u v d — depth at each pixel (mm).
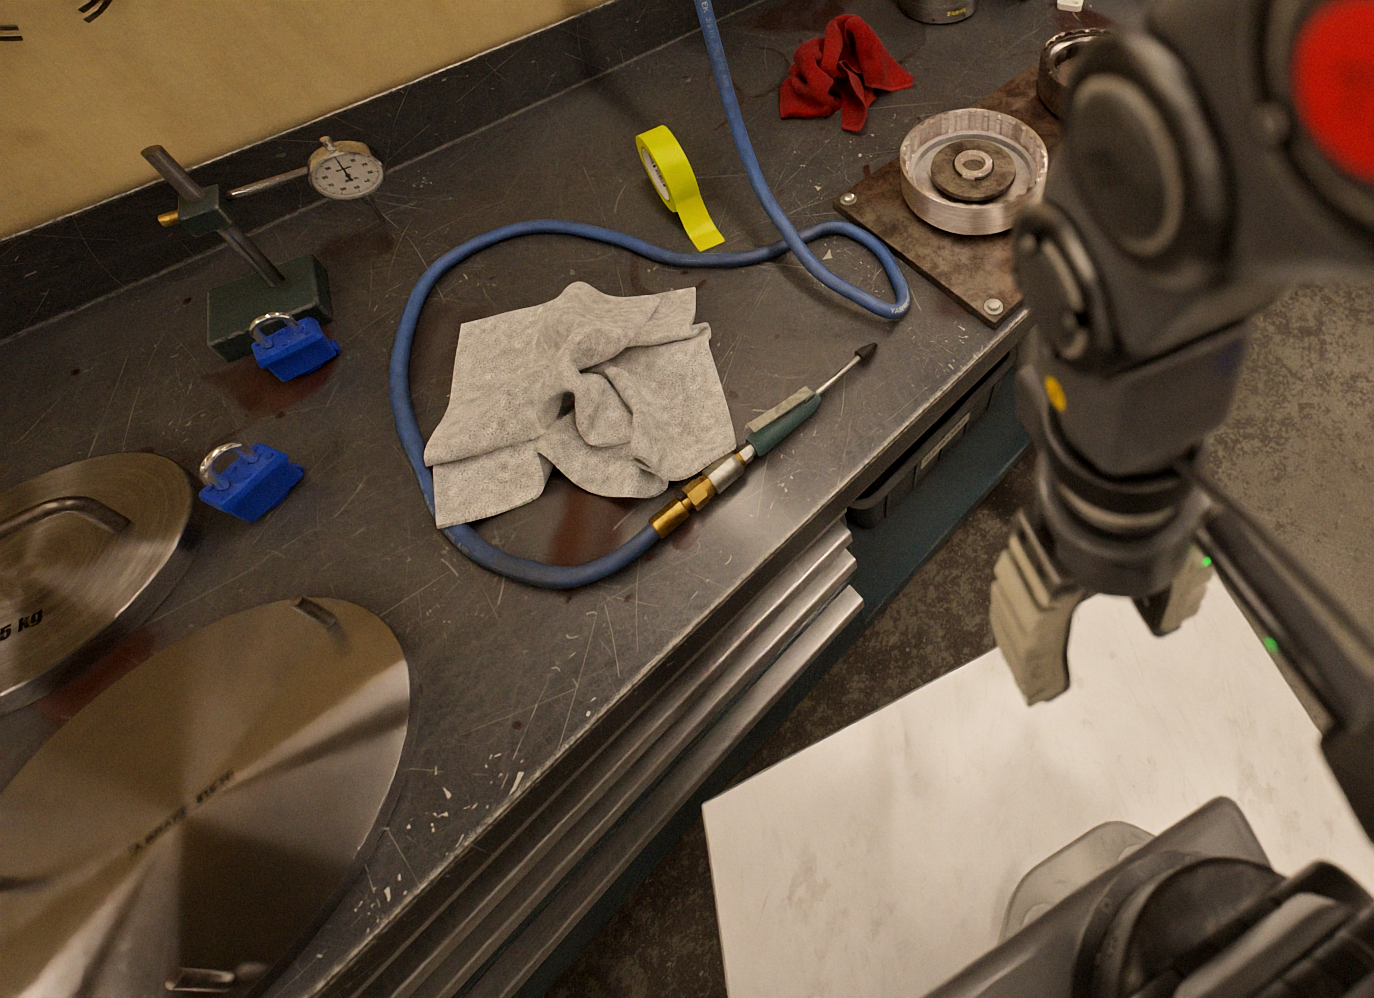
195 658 552
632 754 627
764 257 839
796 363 752
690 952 1072
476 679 556
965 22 1210
